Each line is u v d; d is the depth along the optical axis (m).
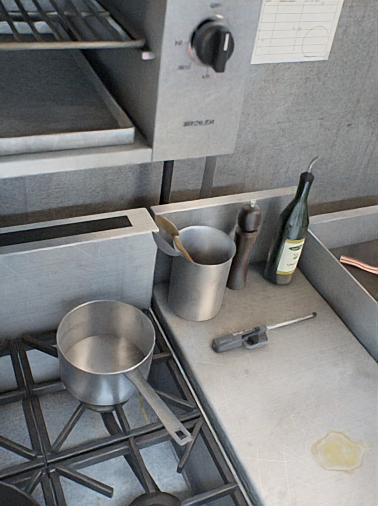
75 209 1.256
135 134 0.707
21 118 0.695
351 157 1.534
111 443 0.985
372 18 1.269
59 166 0.645
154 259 1.171
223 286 1.190
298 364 1.162
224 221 1.267
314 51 1.257
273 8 1.147
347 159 1.532
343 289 1.290
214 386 1.089
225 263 1.135
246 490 0.965
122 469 1.147
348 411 1.084
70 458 0.960
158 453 1.186
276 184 1.477
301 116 1.364
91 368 1.078
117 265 1.137
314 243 1.364
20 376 1.067
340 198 1.625
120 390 0.998
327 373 1.153
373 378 1.159
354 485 0.961
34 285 1.078
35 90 0.764
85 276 1.119
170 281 1.219
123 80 0.744
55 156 0.639
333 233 1.468
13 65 0.821
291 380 1.126
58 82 0.795
